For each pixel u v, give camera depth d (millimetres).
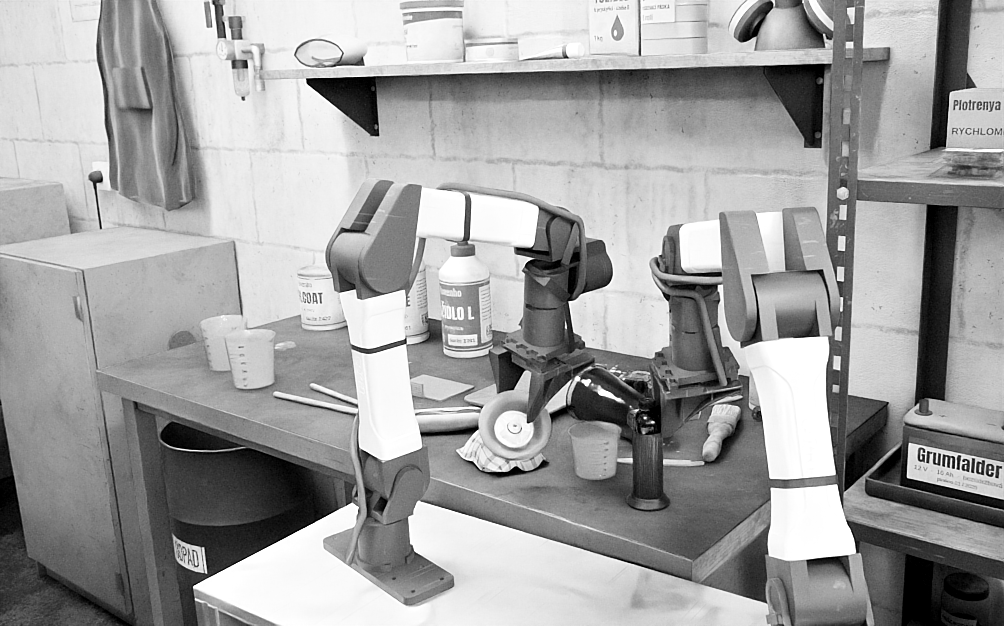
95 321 2449
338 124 2374
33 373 2667
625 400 1506
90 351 2451
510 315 2154
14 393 2773
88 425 2526
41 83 3240
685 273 1136
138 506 2072
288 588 1166
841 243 1651
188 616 2533
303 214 2530
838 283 1223
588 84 1901
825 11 1419
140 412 2008
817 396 896
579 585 1147
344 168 2394
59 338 2525
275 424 1654
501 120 2055
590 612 1091
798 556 870
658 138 1829
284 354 2055
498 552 1231
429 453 1506
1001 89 1272
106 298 2464
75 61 3076
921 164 1297
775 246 964
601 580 1156
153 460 2044
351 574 1193
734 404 1662
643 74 1821
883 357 1647
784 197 1698
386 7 2193
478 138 2105
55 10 3087
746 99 1704
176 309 2620
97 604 2817
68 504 2703
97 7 2929
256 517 2425
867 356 1664
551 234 1234
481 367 1916
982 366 1549
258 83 2422
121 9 2707
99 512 2592
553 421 1618
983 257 1514
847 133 1177
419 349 2053
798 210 942
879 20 1537
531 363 1291
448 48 1963
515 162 2055
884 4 1528
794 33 1458
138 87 2714
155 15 2619
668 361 1250
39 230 3102
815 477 882
